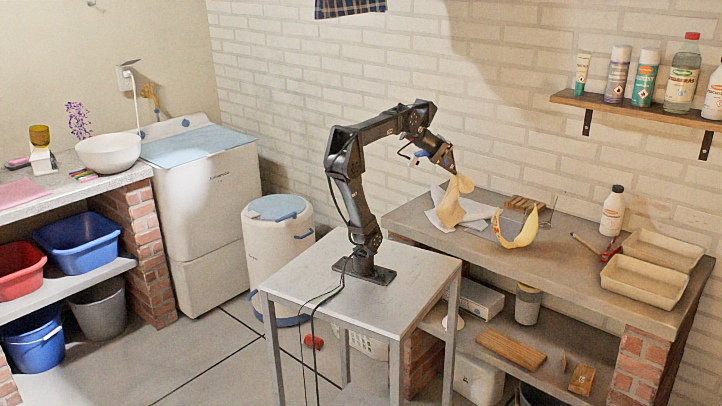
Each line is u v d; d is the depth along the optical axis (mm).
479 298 2121
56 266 2490
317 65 2576
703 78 1541
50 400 2306
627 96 1696
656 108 1587
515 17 1852
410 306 1446
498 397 2243
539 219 1931
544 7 1776
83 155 2263
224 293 2865
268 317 1583
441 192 2128
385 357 2487
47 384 2392
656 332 1414
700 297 1753
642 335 1477
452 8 2000
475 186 2199
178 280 2699
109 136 2478
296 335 2683
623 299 1492
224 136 2790
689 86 1491
